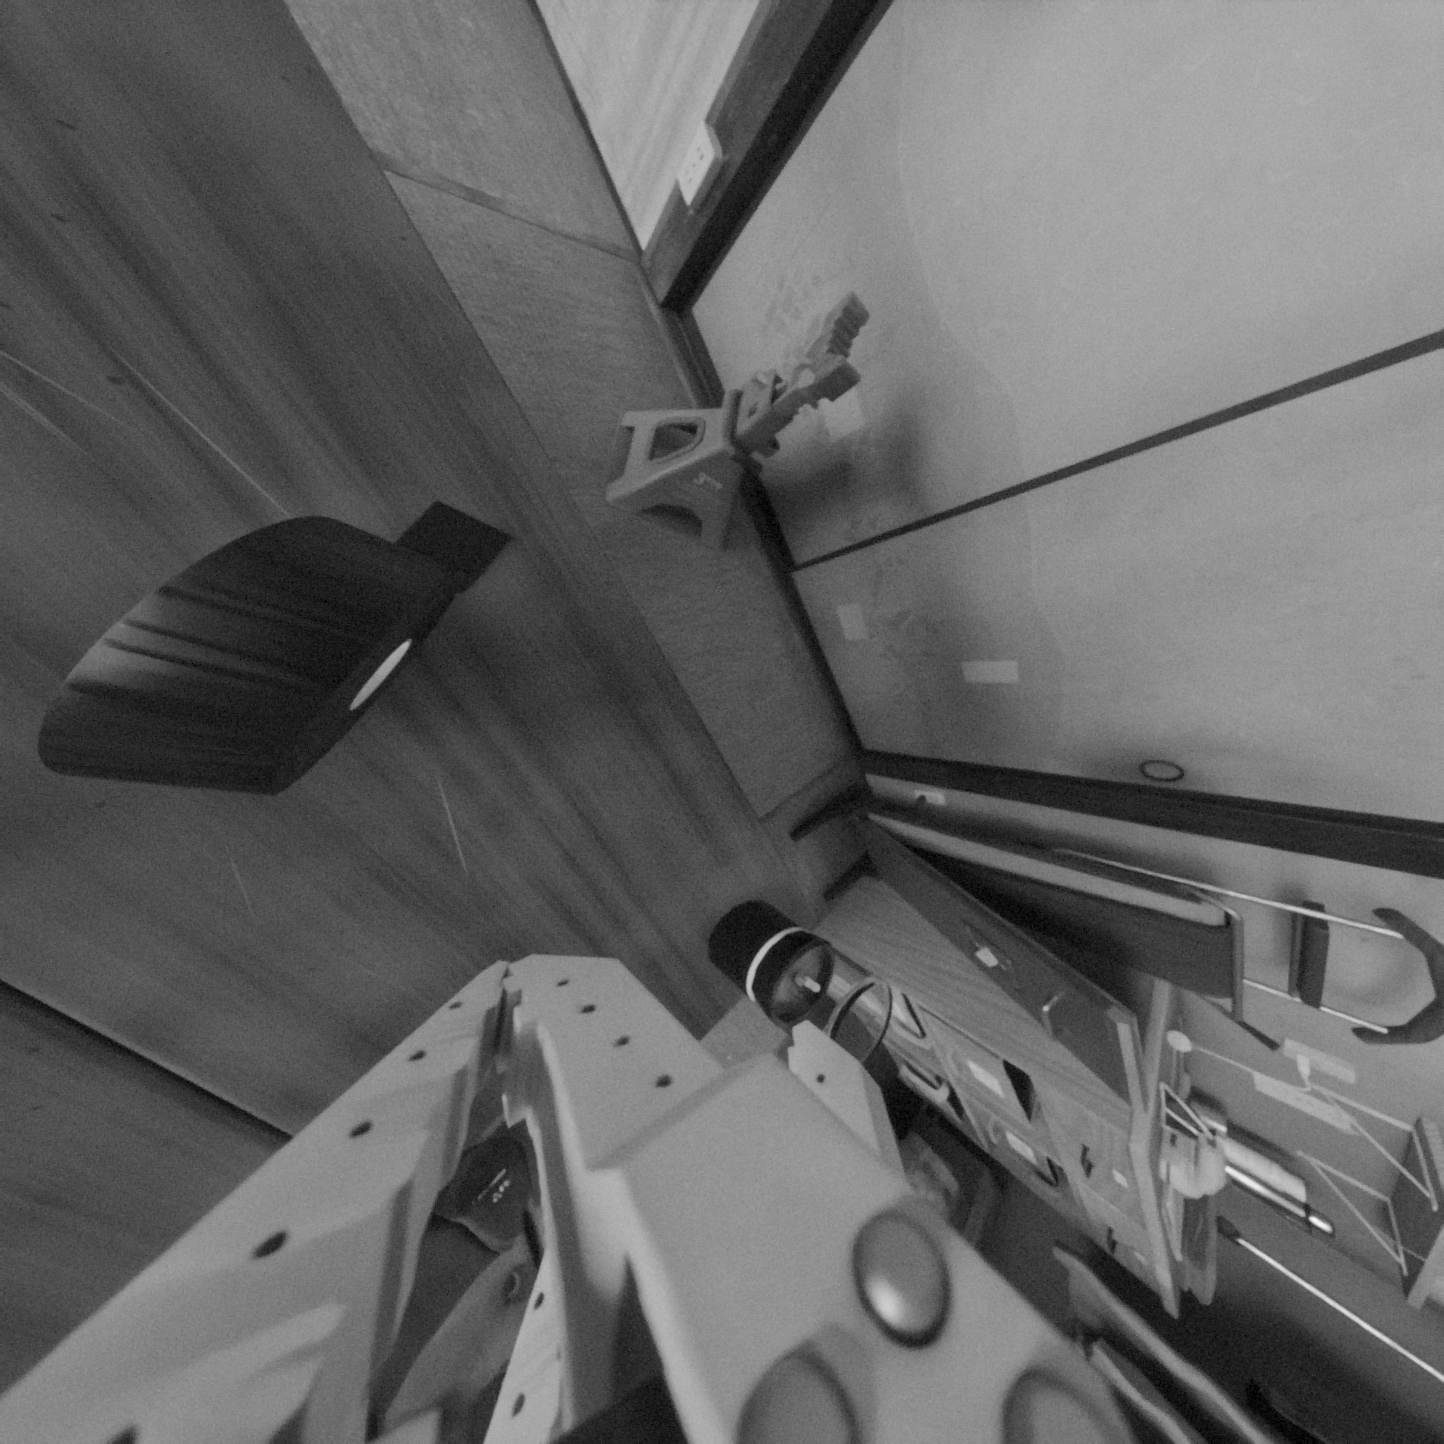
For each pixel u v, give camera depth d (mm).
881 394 779
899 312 693
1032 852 883
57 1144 97
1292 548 535
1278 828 700
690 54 654
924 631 968
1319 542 518
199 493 111
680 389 964
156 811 106
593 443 832
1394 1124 870
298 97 123
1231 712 671
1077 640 763
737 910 224
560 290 791
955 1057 1046
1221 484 544
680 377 964
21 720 95
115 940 102
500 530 157
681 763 208
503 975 70
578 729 175
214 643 64
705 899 217
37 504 96
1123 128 467
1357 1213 976
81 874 99
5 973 93
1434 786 569
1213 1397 876
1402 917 561
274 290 120
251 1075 117
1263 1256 1103
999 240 575
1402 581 493
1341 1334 1089
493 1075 155
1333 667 569
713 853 221
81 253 100
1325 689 586
